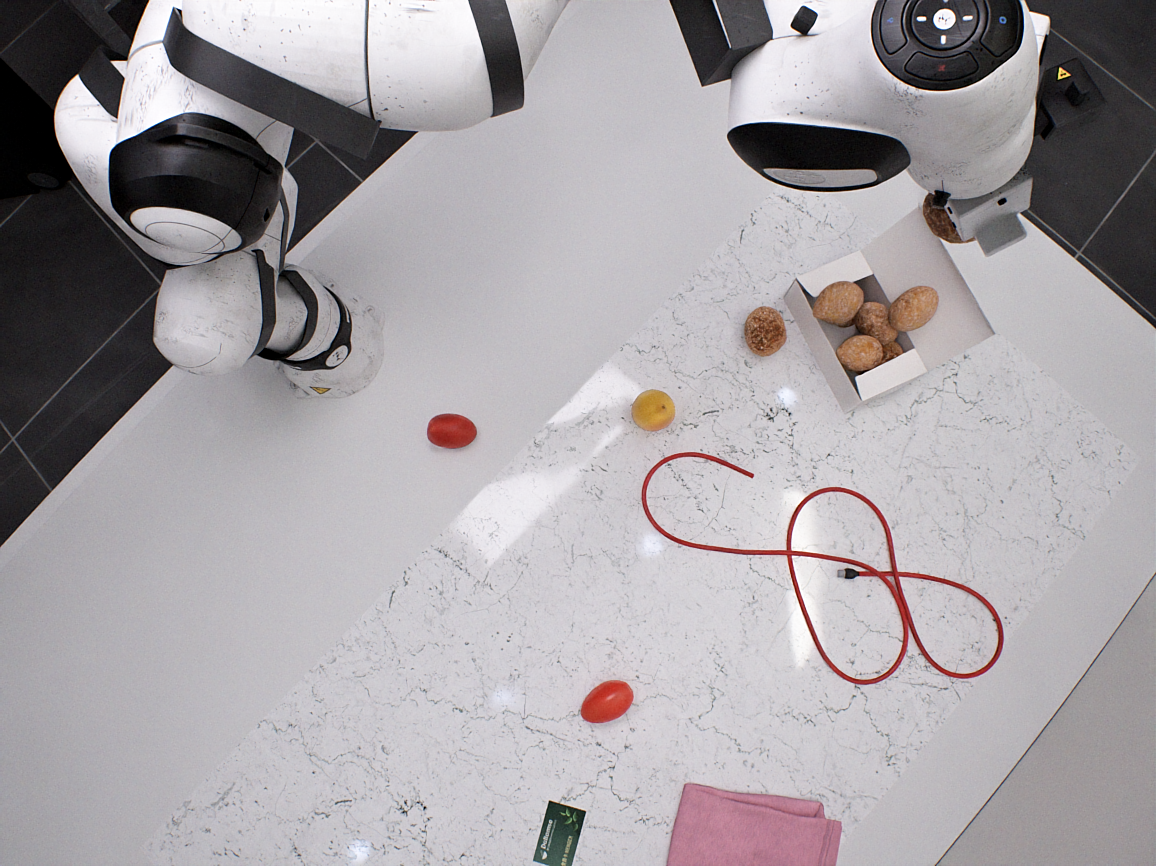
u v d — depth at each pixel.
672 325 1.050
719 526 0.988
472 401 1.041
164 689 0.973
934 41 0.313
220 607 0.994
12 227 1.982
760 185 1.093
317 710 0.959
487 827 0.919
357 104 0.369
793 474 0.999
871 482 0.992
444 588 0.986
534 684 0.955
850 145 0.380
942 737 0.919
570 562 0.987
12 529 1.790
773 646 0.952
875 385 0.941
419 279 1.084
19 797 0.947
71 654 0.988
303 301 0.827
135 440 1.051
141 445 1.049
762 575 0.972
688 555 0.982
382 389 1.050
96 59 0.442
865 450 1.001
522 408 1.036
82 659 0.986
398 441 1.033
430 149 1.130
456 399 1.042
